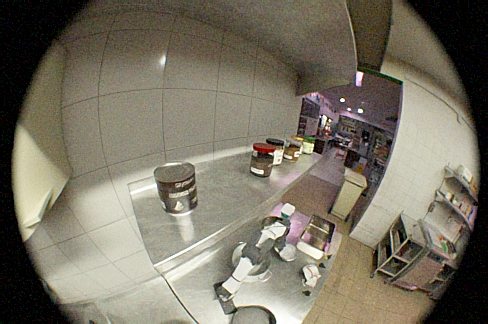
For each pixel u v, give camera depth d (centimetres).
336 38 23.6
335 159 634.2
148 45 20.3
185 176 27.7
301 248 81.1
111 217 29.3
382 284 81.7
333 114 855.5
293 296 52.0
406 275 50.5
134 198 30.9
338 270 131.7
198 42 30.1
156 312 32.3
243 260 47.5
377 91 229.5
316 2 11.1
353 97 412.2
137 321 21.7
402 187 110.7
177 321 31.9
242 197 39.1
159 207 30.3
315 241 89.9
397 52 47.2
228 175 50.2
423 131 67.7
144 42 18.8
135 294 36.2
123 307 24.6
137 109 27.8
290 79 75.1
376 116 556.0
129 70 20.6
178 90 34.5
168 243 21.9
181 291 49.1
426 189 73.8
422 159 77.5
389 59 69.7
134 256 38.7
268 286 59.0
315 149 633.0
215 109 47.6
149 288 43.7
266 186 45.9
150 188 36.6
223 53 38.4
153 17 14.9
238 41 39.3
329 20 16.3
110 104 20.9
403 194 109.7
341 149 905.1
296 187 340.2
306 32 26.8
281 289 56.9
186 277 57.9
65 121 10.8
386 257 106.2
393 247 91.0
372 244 153.6
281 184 48.0
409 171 98.9
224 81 44.8
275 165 63.5
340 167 528.5
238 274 46.0
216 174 49.9
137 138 31.0
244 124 61.9
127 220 34.6
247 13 21.7
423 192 78.8
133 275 38.7
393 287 64.5
